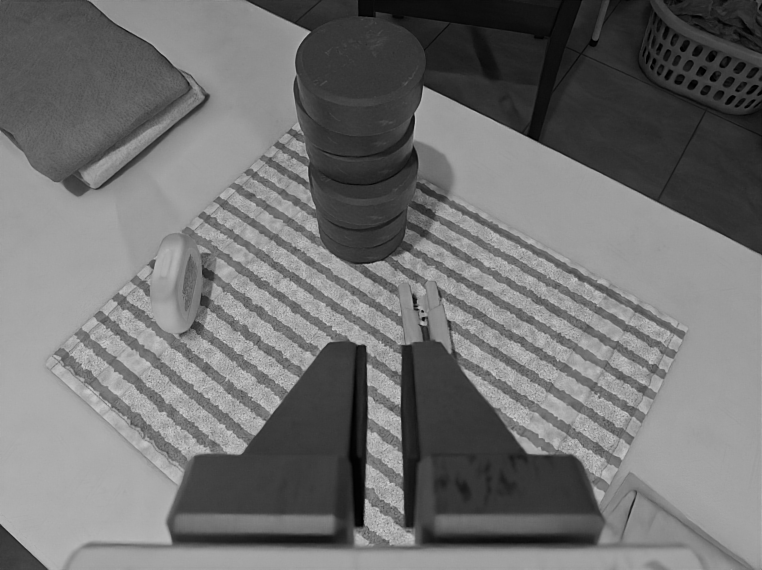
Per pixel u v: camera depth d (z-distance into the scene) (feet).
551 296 1.717
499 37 5.845
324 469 0.229
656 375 1.606
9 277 1.738
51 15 1.973
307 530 0.209
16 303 1.697
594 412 1.554
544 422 1.540
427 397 0.295
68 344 1.625
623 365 1.618
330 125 1.206
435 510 0.212
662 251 1.813
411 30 5.874
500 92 5.477
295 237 1.802
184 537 0.210
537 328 1.668
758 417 1.566
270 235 1.804
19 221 1.834
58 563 1.374
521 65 5.657
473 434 0.267
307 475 0.226
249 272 1.741
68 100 1.784
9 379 1.588
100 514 1.428
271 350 1.626
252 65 2.176
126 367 1.596
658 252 1.811
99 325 1.653
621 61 5.711
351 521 0.240
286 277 1.735
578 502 0.214
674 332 1.668
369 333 1.654
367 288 1.721
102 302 1.703
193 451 1.492
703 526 1.433
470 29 5.895
